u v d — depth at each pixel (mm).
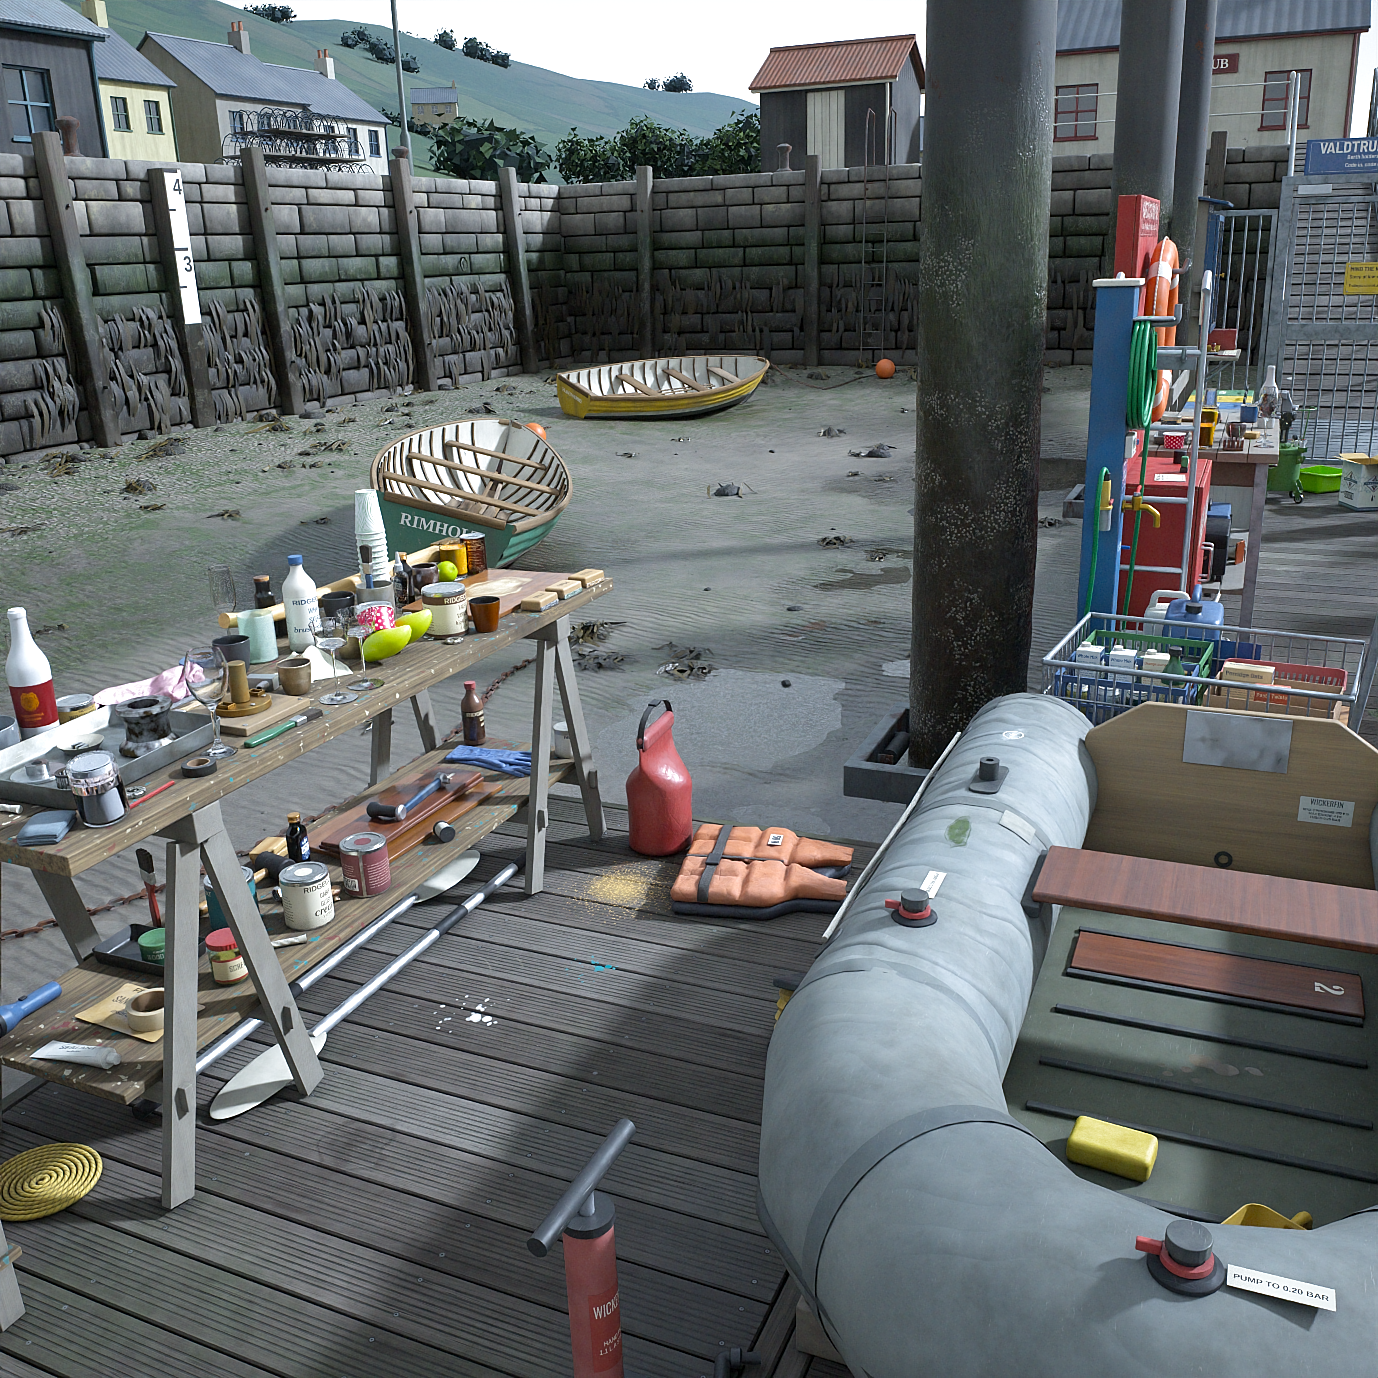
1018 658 4467
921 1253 1400
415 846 3319
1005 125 3875
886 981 1942
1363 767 2774
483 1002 3104
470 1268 2276
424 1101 2742
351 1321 2167
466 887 3683
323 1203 2447
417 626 3081
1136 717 2944
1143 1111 2150
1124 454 4238
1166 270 4571
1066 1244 1342
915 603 4527
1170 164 8397
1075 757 2924
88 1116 2722
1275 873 2923
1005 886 2302
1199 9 11075
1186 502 4598
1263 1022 2380
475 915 3521
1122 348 4130
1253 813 2902
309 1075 2761
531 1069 2839
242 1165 2559
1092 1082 2230
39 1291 2247
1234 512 6749
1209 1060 2275
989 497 4232
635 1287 2221
